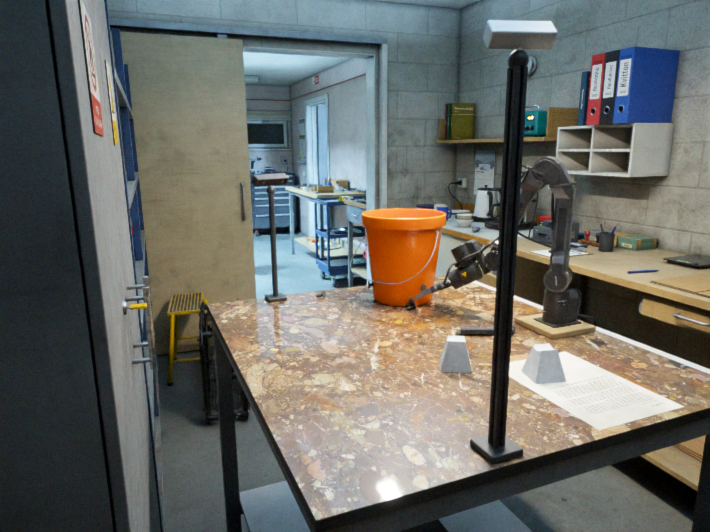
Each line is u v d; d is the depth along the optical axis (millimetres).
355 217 4961
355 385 1083
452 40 4000
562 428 912
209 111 3431
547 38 701
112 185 965
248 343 1322
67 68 570
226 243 3646
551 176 1307
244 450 2501
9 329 600
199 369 3424
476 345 1296
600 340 1322
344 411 977
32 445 634
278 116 8716
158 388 2915
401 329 1414
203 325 2653
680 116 2425
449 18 3955
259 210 8453
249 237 3695
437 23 3929
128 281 1173
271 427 923
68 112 579
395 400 1018
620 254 2449
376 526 746
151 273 3508
